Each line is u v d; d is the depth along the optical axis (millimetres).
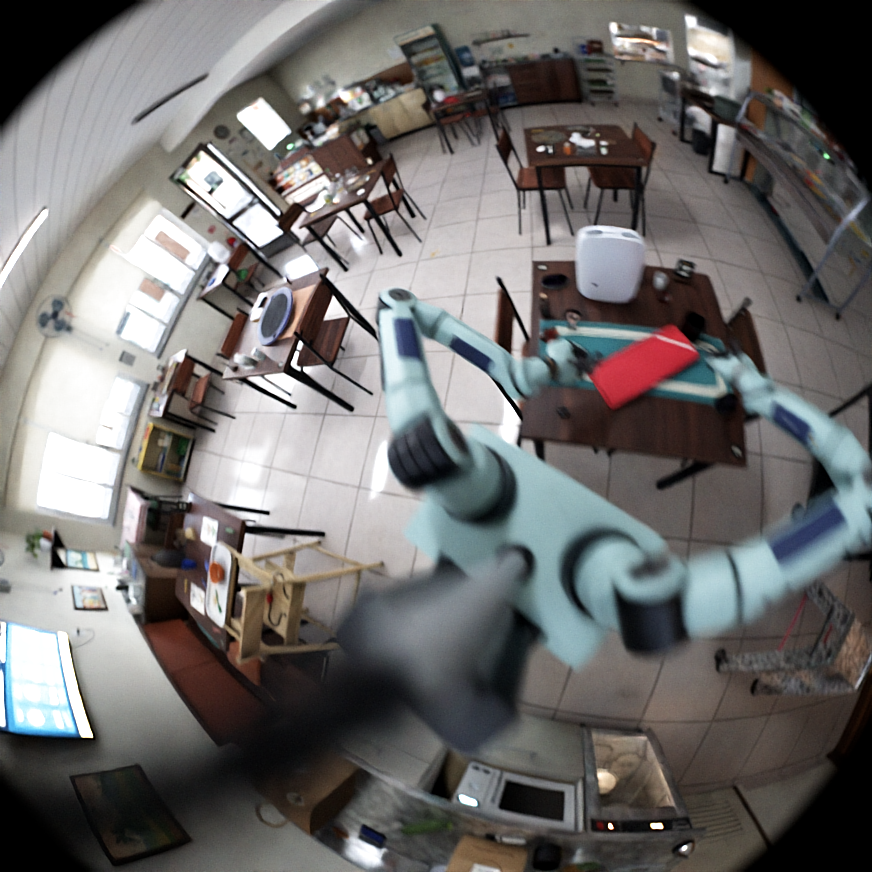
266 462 2541
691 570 269
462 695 262
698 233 1309
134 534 2253
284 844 461
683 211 1384
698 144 1171
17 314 928
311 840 527
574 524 540
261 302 1922
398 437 498
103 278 1884
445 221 2422
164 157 1854
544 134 1267
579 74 1826
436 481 491
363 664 76
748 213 1034
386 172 1803
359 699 62
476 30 1508
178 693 1109
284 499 2322
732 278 1152
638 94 1668
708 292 690
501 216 2150
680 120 1198
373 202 2288
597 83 1753
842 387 581
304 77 2540
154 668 1214
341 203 1964
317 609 1931
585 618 480
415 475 480
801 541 149
